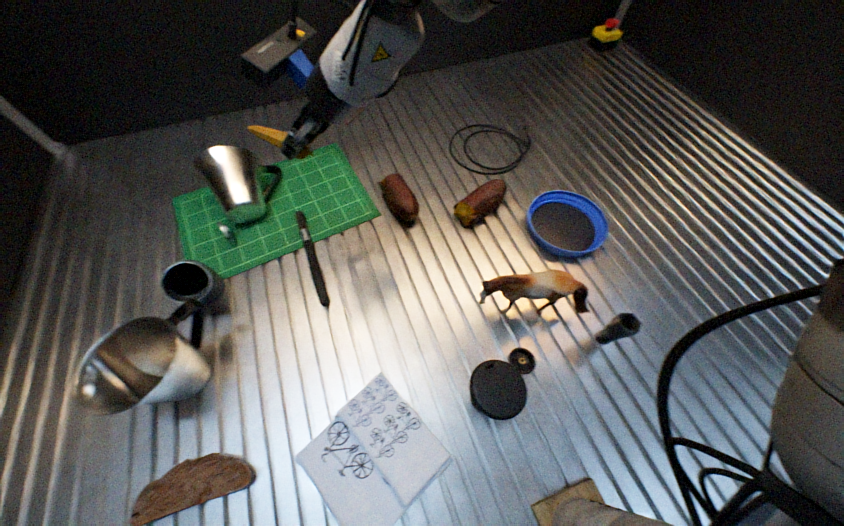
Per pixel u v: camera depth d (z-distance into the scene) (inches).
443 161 34.43
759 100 34.38
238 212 28.18
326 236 29.55
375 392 22.29
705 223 30.16
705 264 28.02
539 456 20.92
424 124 37.46
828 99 29.86
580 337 24.82
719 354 24.12
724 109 37.48
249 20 32.14
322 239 29.47
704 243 29.05
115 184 33.04
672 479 20.26
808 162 32.29
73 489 20.18
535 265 28.01
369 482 20.00
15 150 31.20
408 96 40.93
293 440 21.87
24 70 29.63
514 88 41.05
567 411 22.24
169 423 22.00
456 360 24.00
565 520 17.56
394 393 22.26
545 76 42.13
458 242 29.25
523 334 24.96
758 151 34.92
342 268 27.97
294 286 27.13
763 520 19.32
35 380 23.46
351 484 19.93
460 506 19.64
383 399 22.17
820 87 30.11
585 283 27.12
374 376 23.47
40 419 22.18
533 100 39.61
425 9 36.66
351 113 15.92
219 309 26.13
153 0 28.69
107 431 21.88
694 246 28.89
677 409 22.26
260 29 33.05
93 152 35.60
